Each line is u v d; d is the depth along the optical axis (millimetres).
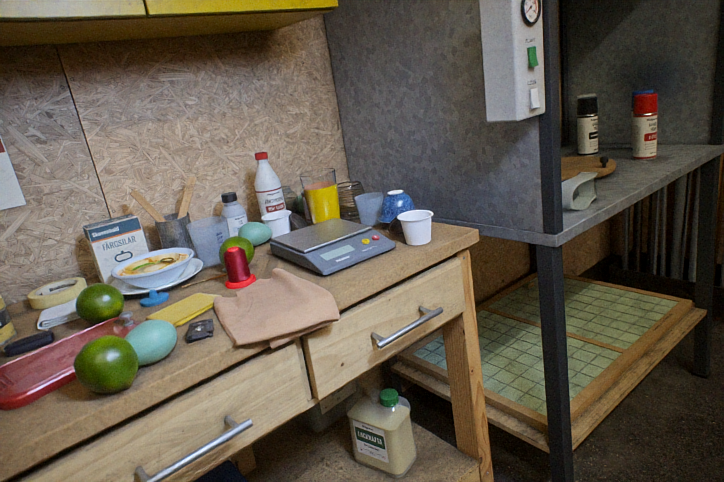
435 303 1033
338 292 867
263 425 804
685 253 2538
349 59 1427
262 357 792
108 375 639
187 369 705
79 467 640
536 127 1049
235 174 1352
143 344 702
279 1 1057
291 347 818
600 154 1779
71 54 1086
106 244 1071
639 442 1642
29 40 977
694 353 1889
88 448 646
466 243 1062
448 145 1241
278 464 1323
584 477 1541
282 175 1443
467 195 1242
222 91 1301
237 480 1078
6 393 683
